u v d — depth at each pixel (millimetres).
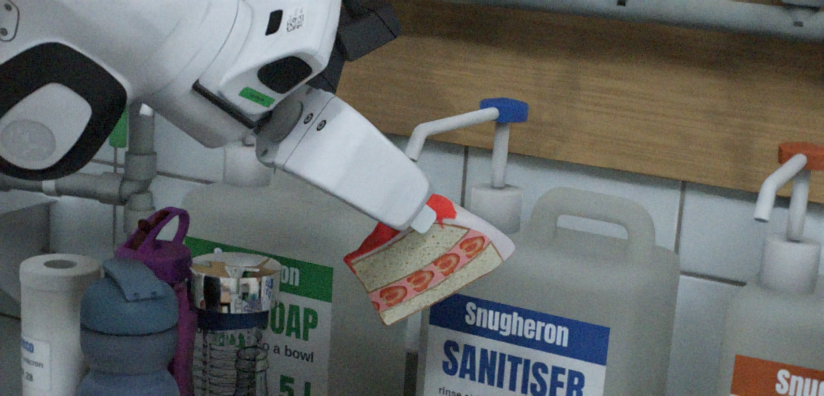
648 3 1030
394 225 806
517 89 1144
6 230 1387
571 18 1109
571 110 1124
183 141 1338
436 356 1055
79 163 817
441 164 1205
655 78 1084
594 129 1117
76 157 805
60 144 795
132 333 905
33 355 1003
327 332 1098
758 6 996
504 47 1142
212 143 828
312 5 794
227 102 801
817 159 930
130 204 1312
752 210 1077
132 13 760
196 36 783
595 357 985
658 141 1092
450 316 1043
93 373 929
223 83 792
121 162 1382
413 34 1182
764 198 823
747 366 931
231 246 1129
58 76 766
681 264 1114
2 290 1500
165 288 930
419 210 814
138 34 766
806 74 1025
